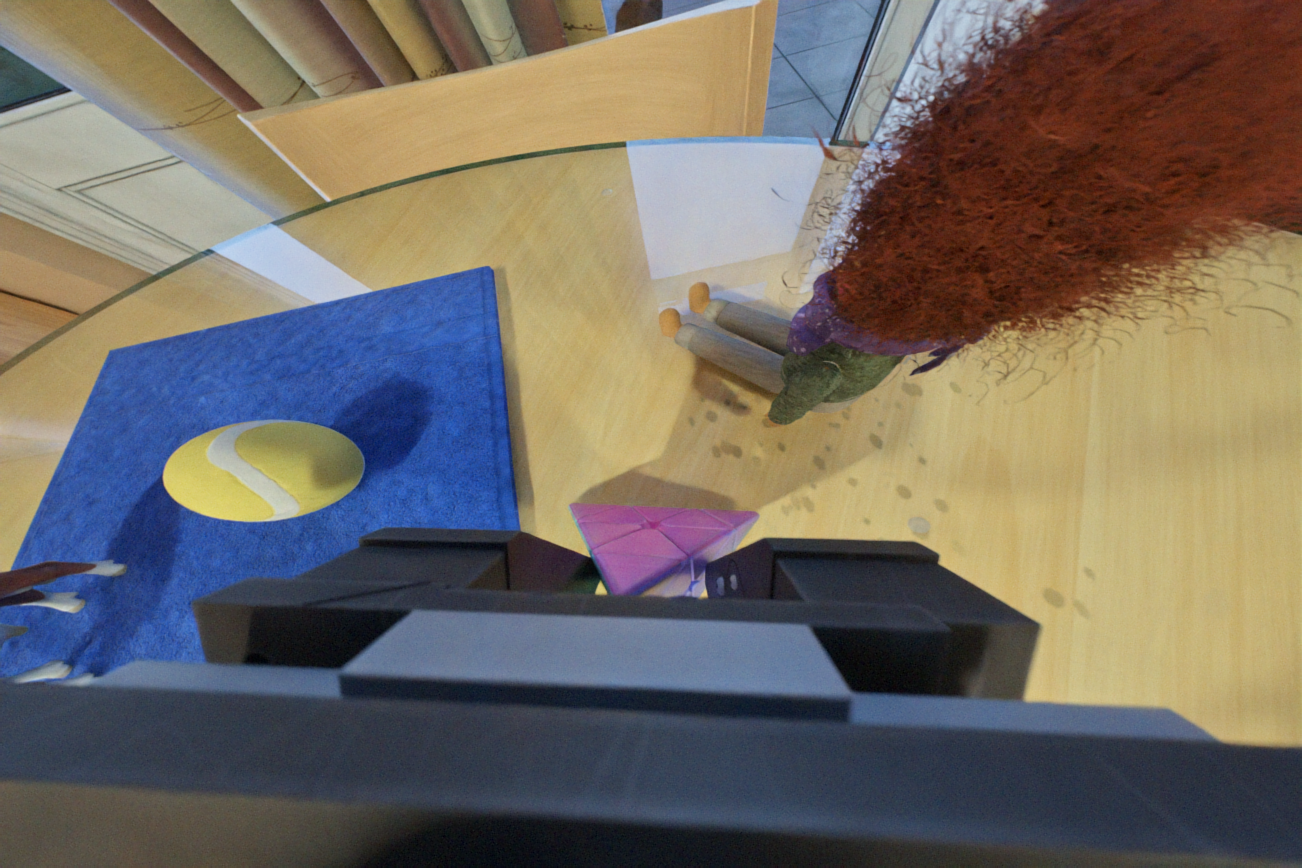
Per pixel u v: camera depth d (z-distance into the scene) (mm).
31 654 189
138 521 211
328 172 346
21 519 240
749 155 262
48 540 216
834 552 51
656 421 195
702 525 140
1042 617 139
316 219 317
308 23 397
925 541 155
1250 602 132
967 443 167
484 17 377
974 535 153
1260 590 132
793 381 128
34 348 828
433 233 285
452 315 233
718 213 245
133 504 216
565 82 338
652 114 349
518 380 219
